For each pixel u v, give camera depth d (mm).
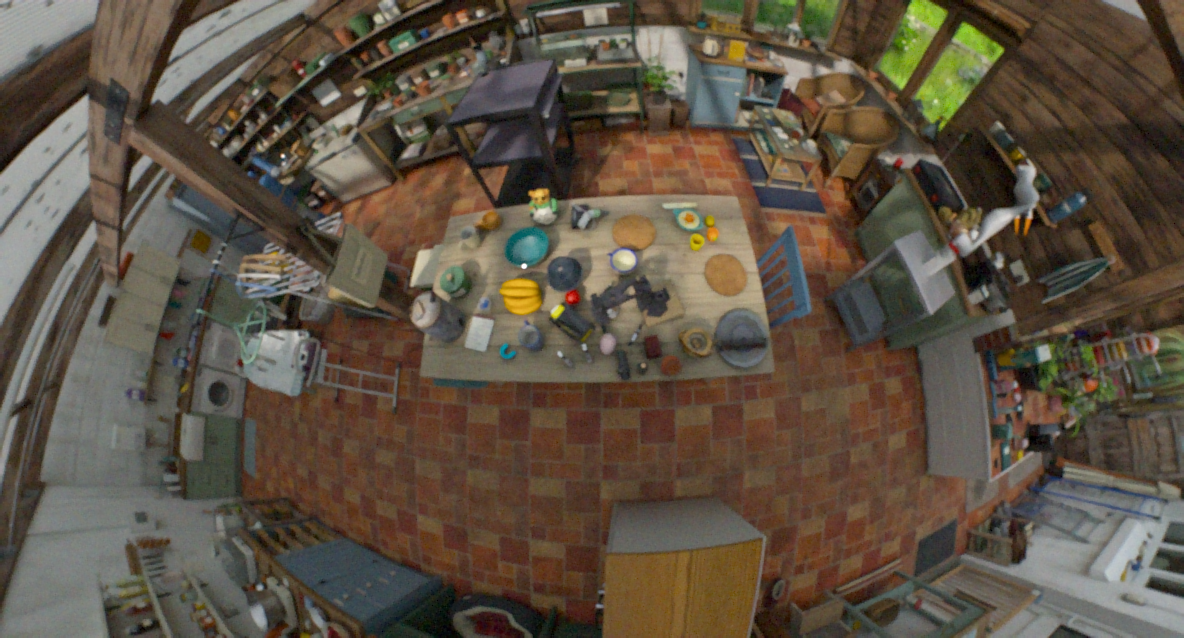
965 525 822
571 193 2386
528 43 1969
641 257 1265
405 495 1778
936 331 1080
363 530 1697
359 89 2033
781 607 1133
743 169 2259
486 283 1334
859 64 1397
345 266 1013
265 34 785
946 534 877
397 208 2721
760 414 1653
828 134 1825
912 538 1005
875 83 1285
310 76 1460
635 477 1659
